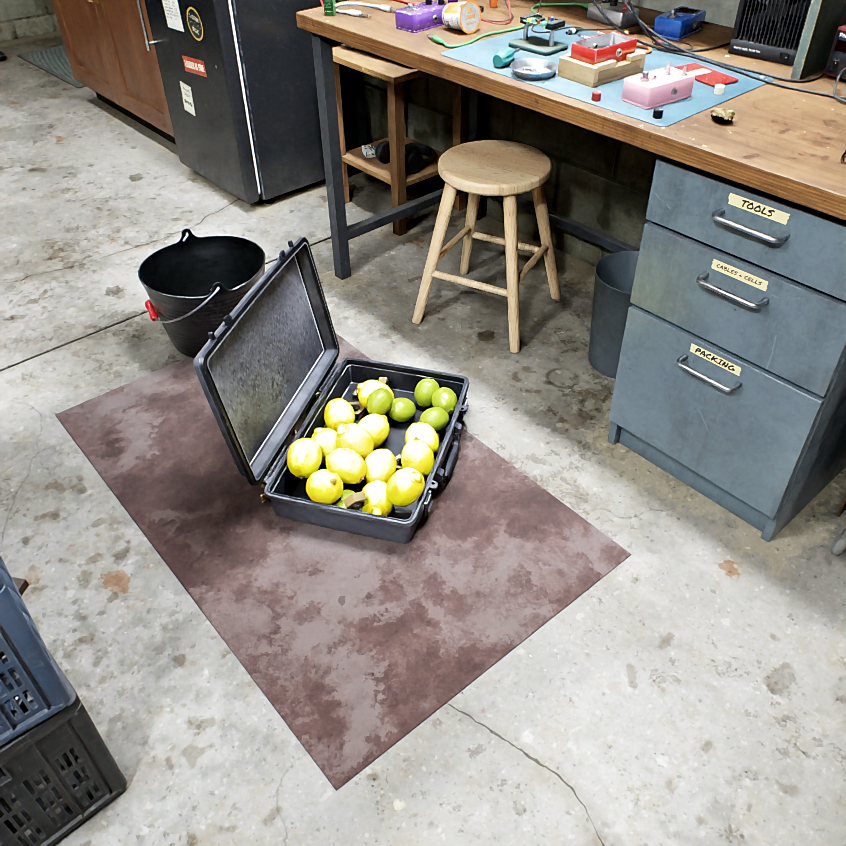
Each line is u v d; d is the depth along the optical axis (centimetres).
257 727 134.3
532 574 157.9
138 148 325.8
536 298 236.0
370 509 163.8
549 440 188.4
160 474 180.5
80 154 321.7
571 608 152.1
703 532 166.2
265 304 171.8
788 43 162.8
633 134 138.4
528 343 218.6
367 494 164.6
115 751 131.4
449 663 142.9
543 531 166.5
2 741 101.8
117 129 342.0
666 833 120.8
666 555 161.7
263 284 164.0
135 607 153.2
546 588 155.3
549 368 209.8
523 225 265.5
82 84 385.5
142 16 264.9
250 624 149.6
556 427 191.9
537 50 167.3
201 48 251.8
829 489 175.3
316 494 161.0
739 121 138.4
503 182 192.8
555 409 197.0
